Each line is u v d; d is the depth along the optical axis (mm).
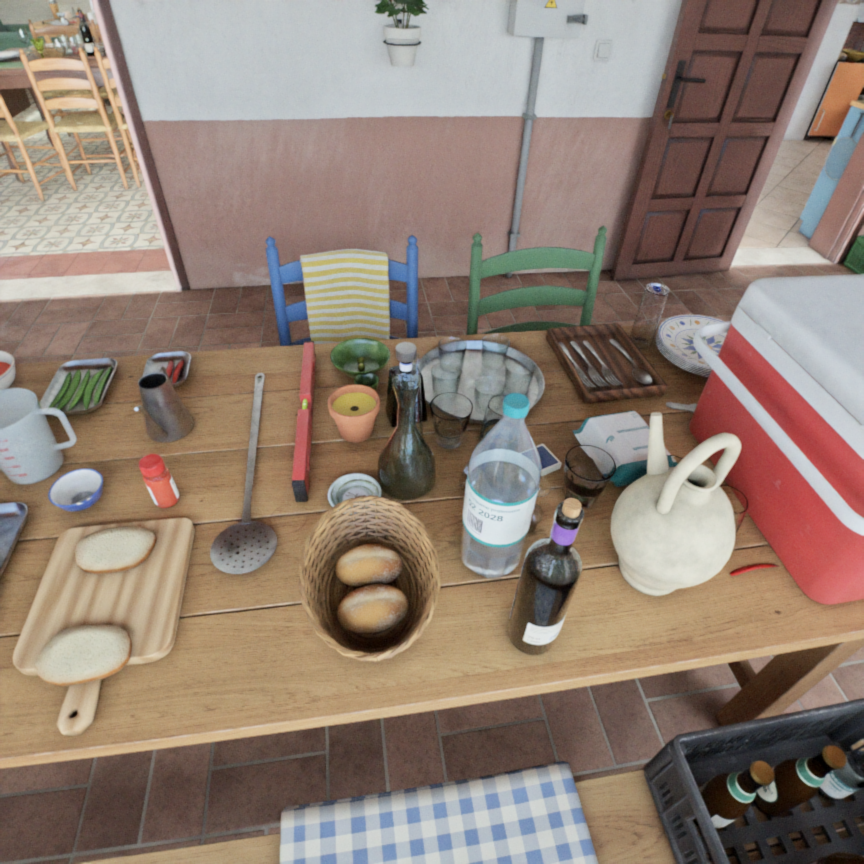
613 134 2819
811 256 3644
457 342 1371
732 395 1037
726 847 879
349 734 1414
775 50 2562
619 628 852
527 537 973
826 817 912
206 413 1180
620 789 950
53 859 1193
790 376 887
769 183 4708
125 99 2372
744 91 2670
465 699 776
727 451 764
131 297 2956
